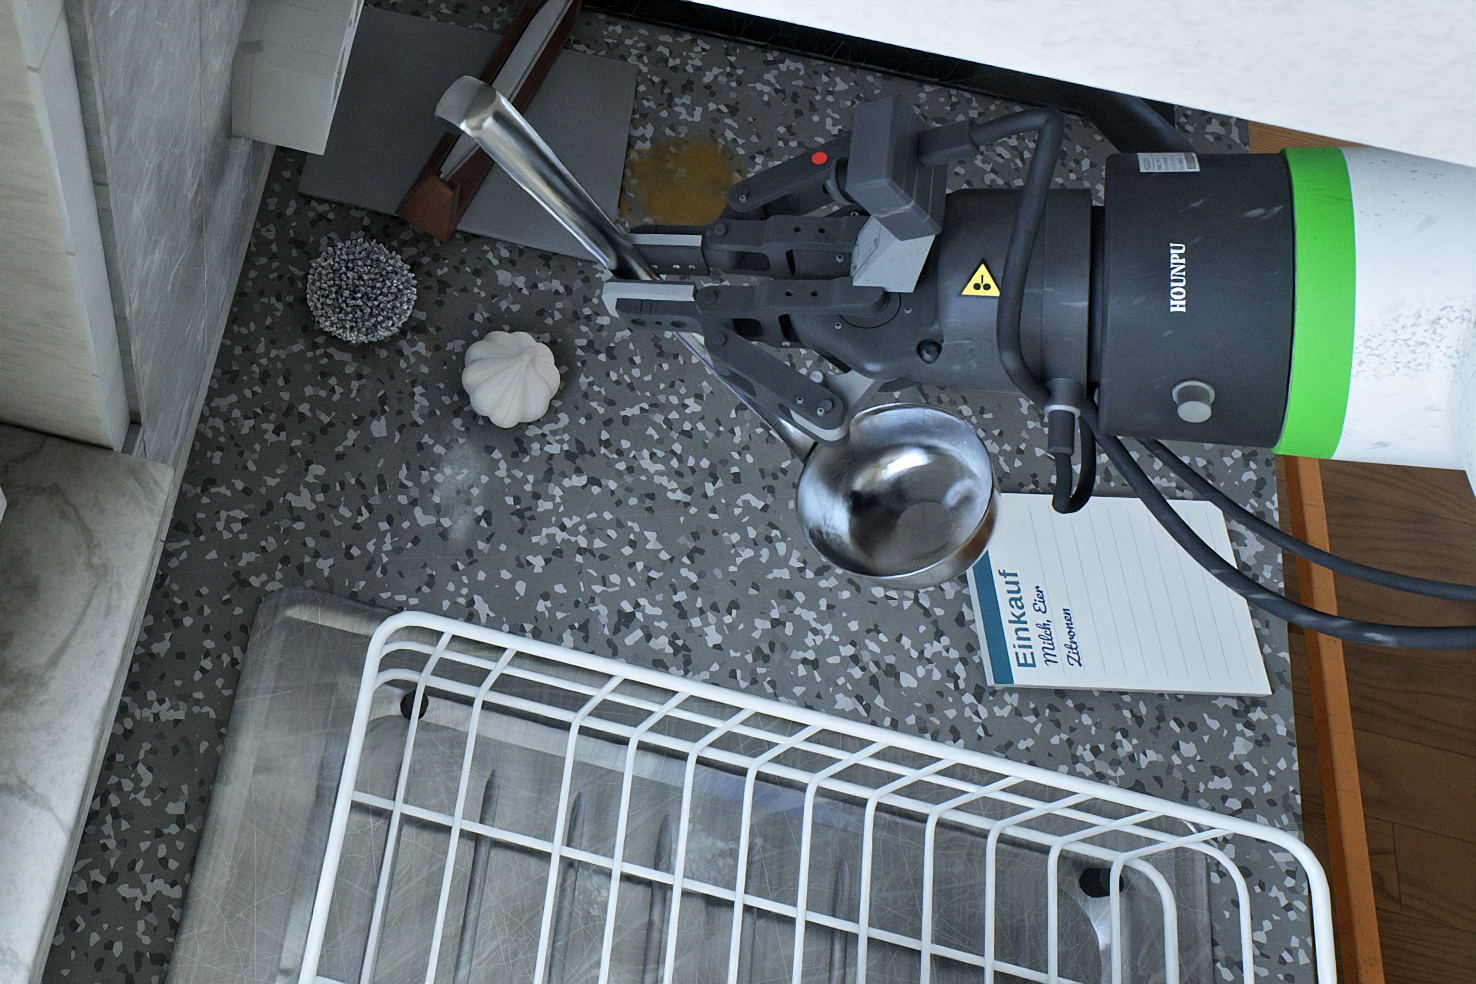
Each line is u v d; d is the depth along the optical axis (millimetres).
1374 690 1673
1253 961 712
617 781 746
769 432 831
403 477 813
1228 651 773
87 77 385
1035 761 752
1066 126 931
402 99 922
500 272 873
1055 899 703
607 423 831
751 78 941
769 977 707
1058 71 291
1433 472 1796
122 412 598
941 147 471
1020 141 925
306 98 660
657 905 718
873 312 534
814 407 525
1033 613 779
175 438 766
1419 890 1577
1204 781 750
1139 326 467
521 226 883
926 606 788
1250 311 452
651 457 822
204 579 784
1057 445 491
